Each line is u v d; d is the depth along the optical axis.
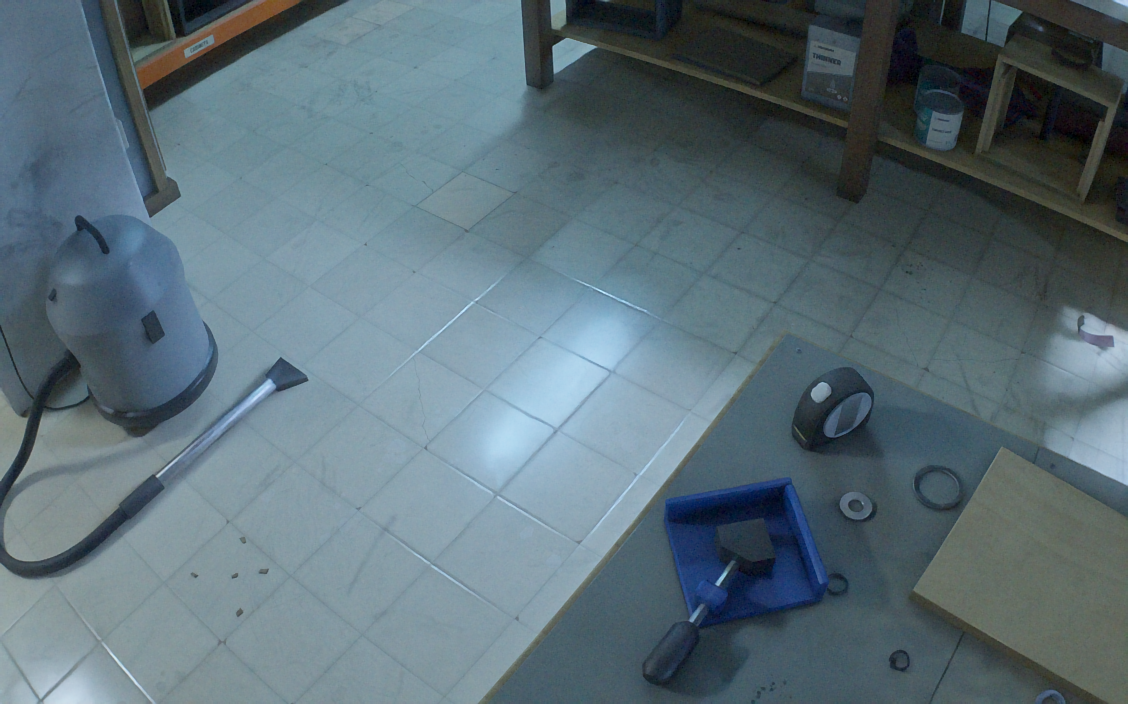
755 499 0.729
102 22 2.022
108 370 1.638
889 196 2.429
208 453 1.766
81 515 1.618
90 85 1.699
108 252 1.576
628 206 2.394
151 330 1.631
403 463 1.762
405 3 3.475
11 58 1.484
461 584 1.553
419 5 3.451
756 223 2.335
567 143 2.631
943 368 1.935
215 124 2.802
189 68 3.153
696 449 0.796
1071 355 1.951
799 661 0.630
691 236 2.296
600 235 2.302
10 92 1.515
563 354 1.989
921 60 2.531
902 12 2.843
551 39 2.802
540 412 1.864
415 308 2.105
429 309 2.102
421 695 1.380
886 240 2.281
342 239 2.307
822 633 0.647
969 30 3.314
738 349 1.994
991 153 2.222
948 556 0.677
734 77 2.525
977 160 2.221
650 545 0.716
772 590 0.673
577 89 2.877
